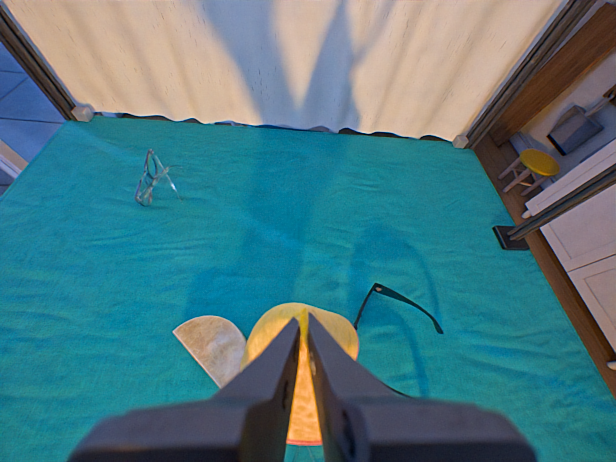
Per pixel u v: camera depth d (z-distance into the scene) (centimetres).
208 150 62.0
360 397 5.8
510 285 49.5
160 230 48.5
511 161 200.5
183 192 54.1
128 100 62.9
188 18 48.9
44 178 52.6
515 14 49.5
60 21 49.5
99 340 37.5
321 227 52.6
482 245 54.2
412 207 58.3
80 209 49.4
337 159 64.8
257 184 57.5
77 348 36.6
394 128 72.2
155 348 37.6
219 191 55.2
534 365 41.6
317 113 68.3
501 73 58.0
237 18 48.8
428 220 56.6
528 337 44.1
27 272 41.8
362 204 57.3
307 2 46.9
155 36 51.5
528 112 187.4
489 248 53.9
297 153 64.6
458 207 59.7
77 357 36.0
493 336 43.6
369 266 48.7
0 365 34.7
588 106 160.6
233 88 60.9
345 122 71.1
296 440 15.5
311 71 57.7
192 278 44.0
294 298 43.8
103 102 63.9
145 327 39.0
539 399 38.9
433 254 51.7
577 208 132.6
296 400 12.7
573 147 164.2
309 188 58.3
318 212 54.7
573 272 132.3
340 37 52.9
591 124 157.9
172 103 62.9
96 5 47.4
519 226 52.3
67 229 46.8
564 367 41.9
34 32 50.5
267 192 56.4
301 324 10.6
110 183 53.5
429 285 47.7
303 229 51.9
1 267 41.8
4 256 42.9
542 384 40.1
